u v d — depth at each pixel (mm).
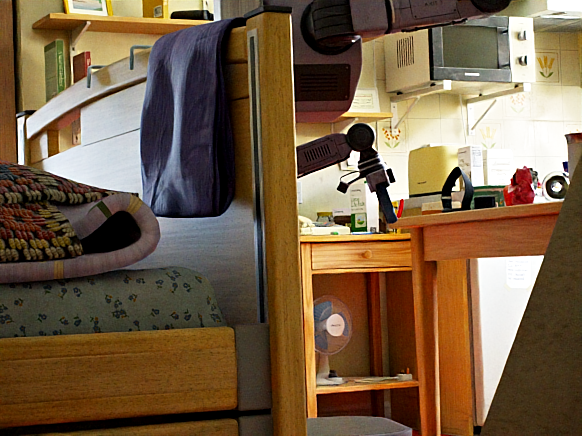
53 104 2371
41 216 1620
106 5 5074
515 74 5473
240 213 1727
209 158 1728
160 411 1581
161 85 1872
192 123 1764
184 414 1671
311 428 3139
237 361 1623
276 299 1629
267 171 1639
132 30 5158
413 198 5399
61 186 1677
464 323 5113
